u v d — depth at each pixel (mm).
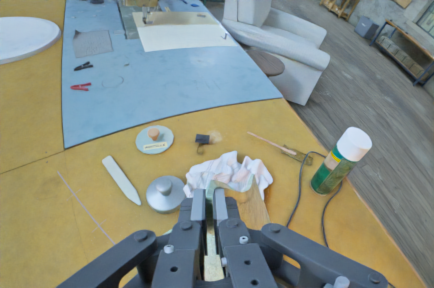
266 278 63
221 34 703
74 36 360
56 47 325
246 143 518
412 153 2666
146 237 67
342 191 595
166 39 550
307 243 93
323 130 2011
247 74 648
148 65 470
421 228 2038
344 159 440
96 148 320
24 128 236
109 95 375
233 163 447
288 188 517
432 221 2188
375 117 2650
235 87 592
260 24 1389
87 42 385
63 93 307
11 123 221
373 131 2445
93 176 300
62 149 276
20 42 258
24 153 227
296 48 1429
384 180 2093
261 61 1190
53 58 312
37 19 299
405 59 4358
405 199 2120
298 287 93
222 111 527
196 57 577
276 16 1690
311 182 543
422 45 4322
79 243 248
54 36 320
